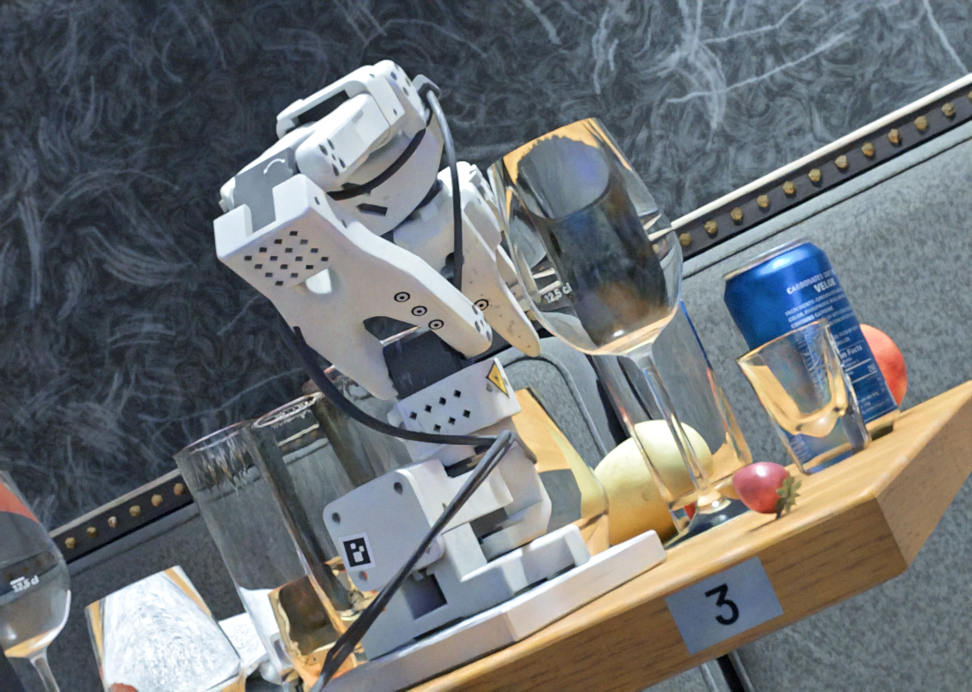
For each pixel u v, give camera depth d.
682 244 1.964
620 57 2.065
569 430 1.923
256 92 2.164
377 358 1.119
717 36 2.039
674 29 2.049
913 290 1.832
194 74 2.180
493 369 1.118
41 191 2.232
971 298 1.820
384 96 1.149
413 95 1.181
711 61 2.042
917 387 1.836
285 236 1.029
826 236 1.851
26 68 2.229
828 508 0.899
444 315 1.089
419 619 1.045
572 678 0.926
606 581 1.031
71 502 2.242
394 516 1.030
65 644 2.060
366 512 1.038
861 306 1.845
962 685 1.838
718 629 0.910
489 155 2.104
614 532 1.308
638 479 1.284
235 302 2.181
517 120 2.095
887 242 1.836
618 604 0.922
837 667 1.866
